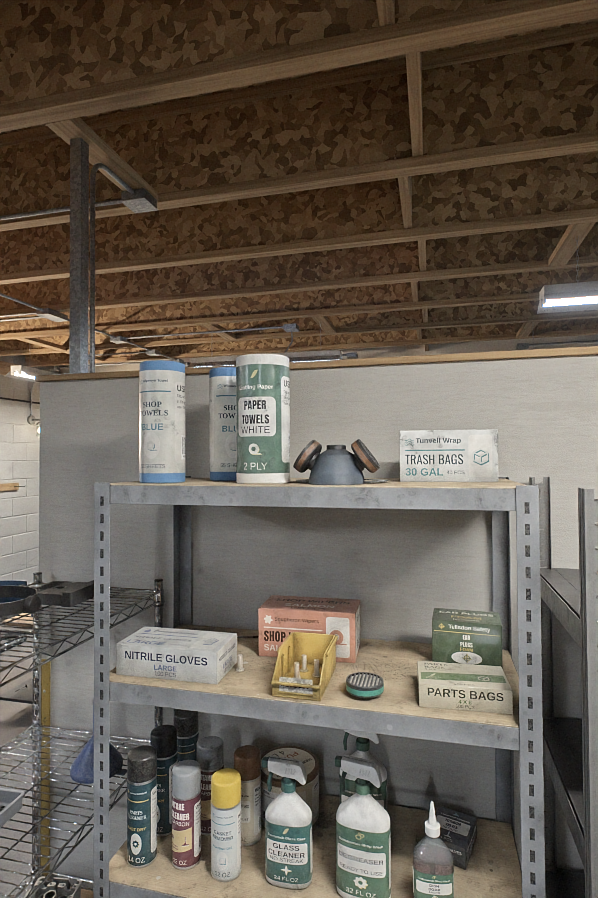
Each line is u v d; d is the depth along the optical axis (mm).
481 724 947
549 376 1315
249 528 1502
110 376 1610
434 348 5426
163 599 1523
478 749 1339
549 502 1281
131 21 1533
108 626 1135
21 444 5905
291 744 1460
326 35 1387
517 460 1329
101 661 1137
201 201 2147
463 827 1215
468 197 2463
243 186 2061
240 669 1182
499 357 1334
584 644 835
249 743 1490
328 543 1445
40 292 3766
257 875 1138
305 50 1372
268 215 2706
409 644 1344
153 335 4458
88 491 1635
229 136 2109
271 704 1044
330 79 1983
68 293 3707
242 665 1186
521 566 933
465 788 1345
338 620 1234
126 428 1606
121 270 2930
